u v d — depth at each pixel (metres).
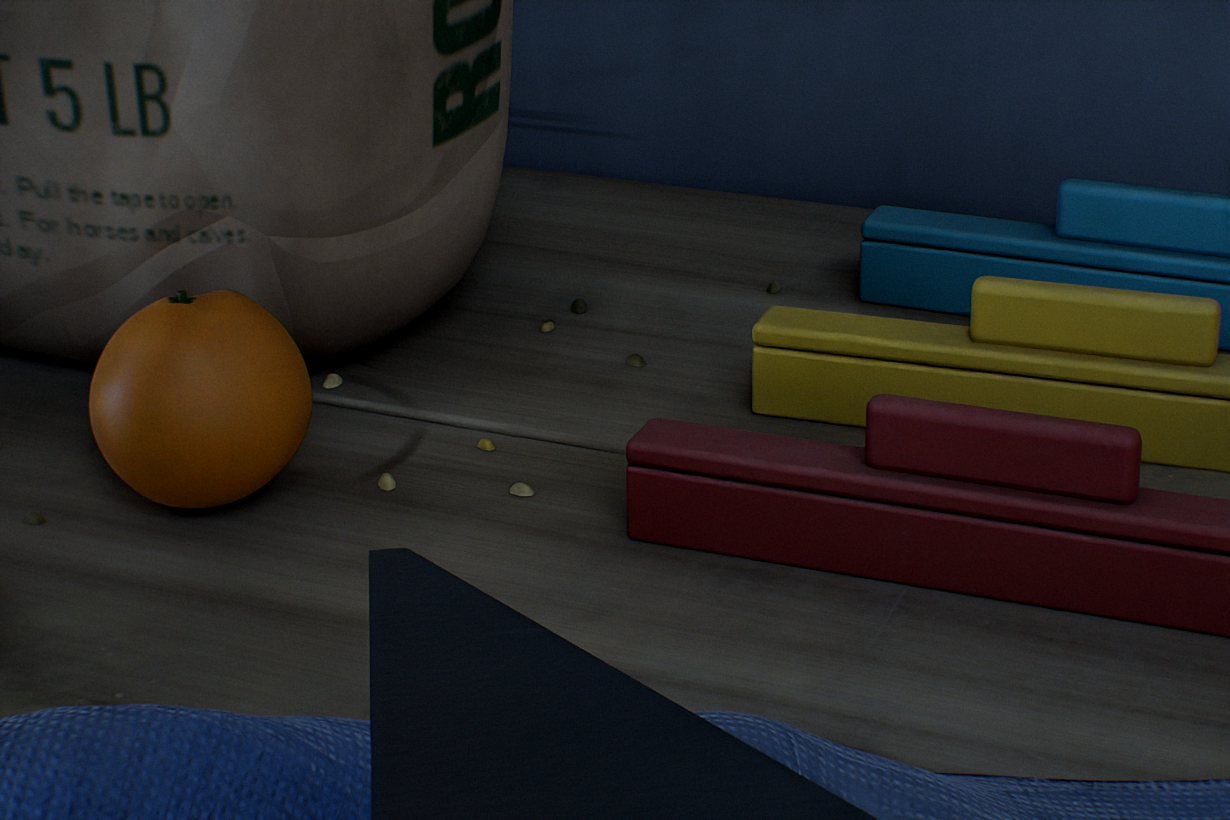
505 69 0.650
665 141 0.806
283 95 0.588
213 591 0.533
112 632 0.517
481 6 0.624
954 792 0.434
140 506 0.575
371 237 0.616
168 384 0.542
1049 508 0.507
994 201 0.764
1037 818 0.438
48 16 0.587
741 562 0.540
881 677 0.491
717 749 0.067
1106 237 0.653
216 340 0.547
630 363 0.648
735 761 0.066
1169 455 0.579
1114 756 0.461
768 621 0.514
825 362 0.602
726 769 0.065
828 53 0.769
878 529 0.524
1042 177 0.754
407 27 0.598
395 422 0.617
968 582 0.521
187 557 0.549
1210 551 0.497
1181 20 0.717
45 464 0.598
